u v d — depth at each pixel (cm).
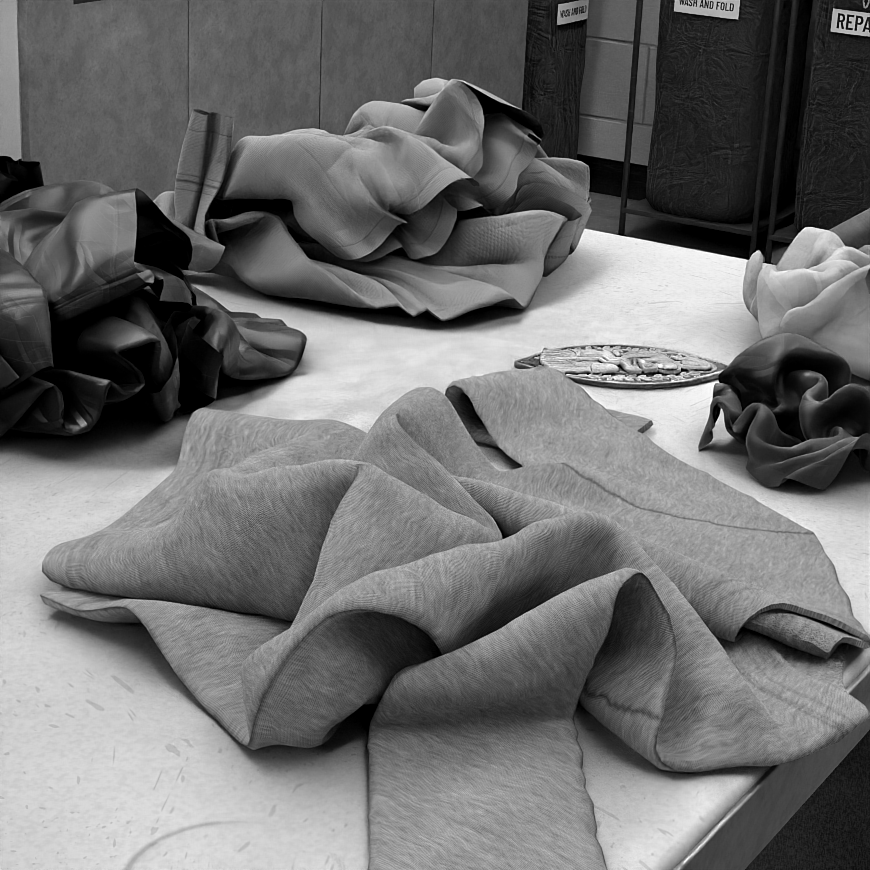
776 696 69.7
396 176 113.2
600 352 105.7
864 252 114.7
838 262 107.4
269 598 72.1
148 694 69.0
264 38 377.4
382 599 64.1
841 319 103.4
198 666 69.3
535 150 119.0
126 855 59.4
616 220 497.6
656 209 474.4
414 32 422.2
